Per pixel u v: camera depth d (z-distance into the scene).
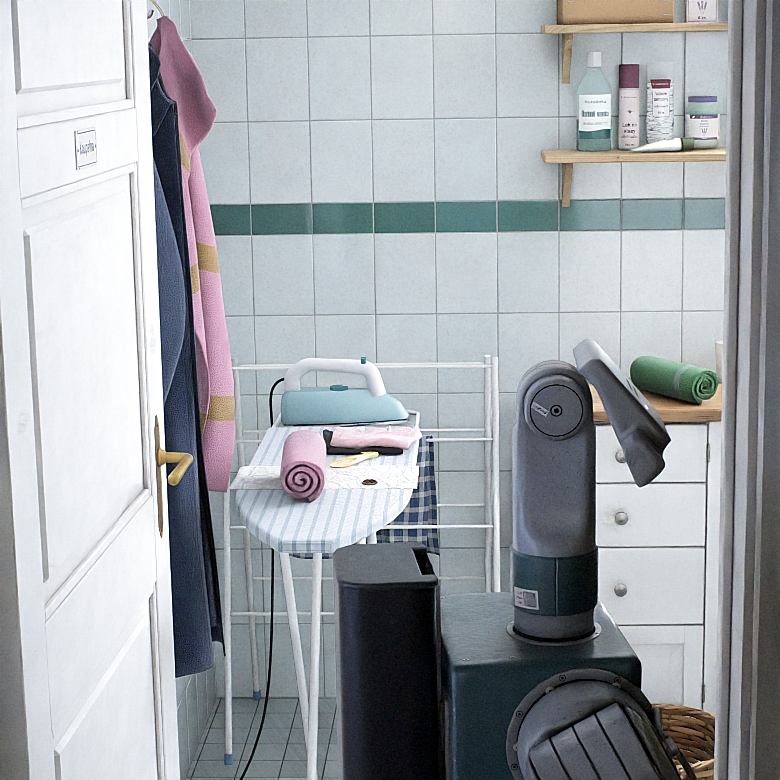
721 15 4.329
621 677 1.459
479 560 4.624
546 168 4.420
